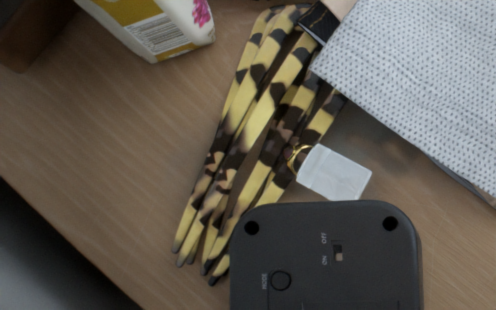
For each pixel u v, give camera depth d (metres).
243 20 0.395
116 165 0.379
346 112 0.384
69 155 0.380
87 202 0.375
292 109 0.373
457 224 0.371
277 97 0.368
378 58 0.365
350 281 0.320
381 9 0.372
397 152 0.379
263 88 0.381
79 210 0.374
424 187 0.375
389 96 0.365
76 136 0.383
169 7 0.329
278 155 0.369
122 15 0.319
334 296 0.319
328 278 0.321
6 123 0.385
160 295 0.365
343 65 0.361
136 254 0.369
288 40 0.392
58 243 0.508
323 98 0.385
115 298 0.495
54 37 0.377
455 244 0.369
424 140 0.365
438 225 0.371
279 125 0.371
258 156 0.379
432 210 0.373
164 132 0.383
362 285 0.319
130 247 0.370
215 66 0.390
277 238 0.325
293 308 0.319
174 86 0.388
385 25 0.370
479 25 0.378
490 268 0.366
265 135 0.382
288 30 0.379
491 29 0.377
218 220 0.367
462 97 0.370
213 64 0.390
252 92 0.373
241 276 0.322
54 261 0.465
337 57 0.360
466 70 0.373
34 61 0.392
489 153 0.364
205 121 0.384
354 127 0.381
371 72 0.363
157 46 0.360
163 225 0.372
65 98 0.387
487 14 0.379
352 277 0.320
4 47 0.347
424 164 0.378
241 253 0.324
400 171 0.377
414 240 0.324
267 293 0.320
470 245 0.369
